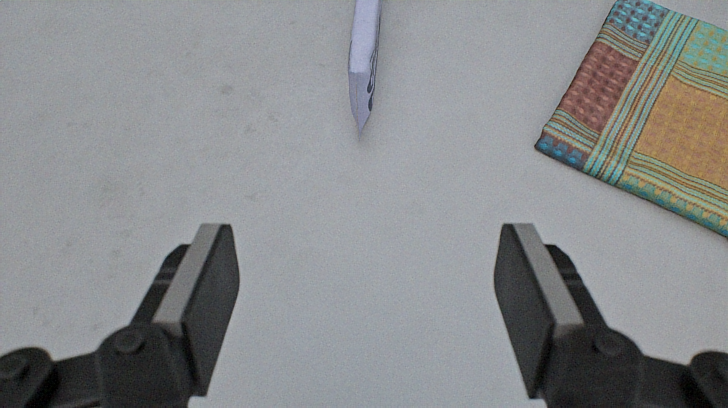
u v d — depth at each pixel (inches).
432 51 14.94
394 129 13.59
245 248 12.04
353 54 12.09
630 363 3.31
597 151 12.27
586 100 13.06
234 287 5.18
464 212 12.29
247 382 10.53
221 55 15.19
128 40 15.68
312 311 11.23
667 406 3.25
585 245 11.75
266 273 11.71
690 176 11.97
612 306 11.02
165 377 3.29
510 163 12.93
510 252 4.70
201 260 4.42
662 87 13.37
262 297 11.43
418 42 15.14
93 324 11.26
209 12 16.16
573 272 4.47
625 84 13.44
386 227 12.17
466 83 14.29
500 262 5.05
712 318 10.79
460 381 10.38
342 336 10.93
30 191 13.07
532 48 14.87
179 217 12.52
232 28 15.75
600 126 12.83
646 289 11.17
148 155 13.48
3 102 14.64
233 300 5.14
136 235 12.32
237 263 5.30
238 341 10.96
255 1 16.33
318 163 13.15
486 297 11.23
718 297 11.01
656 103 13.16
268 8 16.14
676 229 11.86
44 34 16.00
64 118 14.23
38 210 12.77
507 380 10.36
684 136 12.56
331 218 12.35
